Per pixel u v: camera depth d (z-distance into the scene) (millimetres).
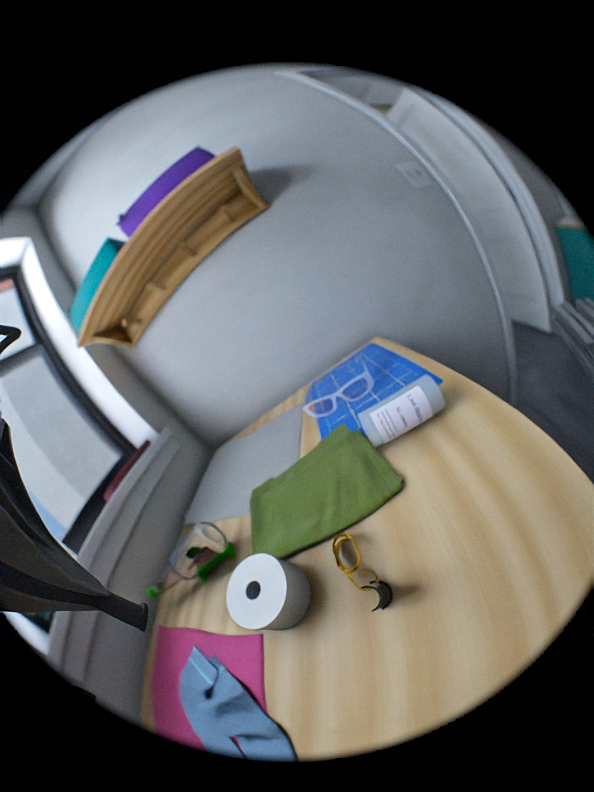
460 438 167
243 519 316
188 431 693
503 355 528
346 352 571
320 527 201
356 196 324
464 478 137
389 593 107
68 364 422
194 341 549
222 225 366
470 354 546
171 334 533
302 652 94
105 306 336
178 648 126
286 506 267
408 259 414
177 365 585
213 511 393
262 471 394
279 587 140
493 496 103
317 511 226
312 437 372
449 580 84
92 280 261
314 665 77
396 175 253
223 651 115
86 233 272
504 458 113
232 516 340
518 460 98
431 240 366
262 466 408
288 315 520
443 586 83
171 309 494
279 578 148
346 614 113
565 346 358
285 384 623
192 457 641
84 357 419
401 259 418
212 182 219
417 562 116
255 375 608
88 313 298
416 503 159
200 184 206
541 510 55
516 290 649
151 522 382
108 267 257
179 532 432
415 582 103
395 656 55
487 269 367
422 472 178
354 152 221
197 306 497
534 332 642
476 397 179
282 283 474
